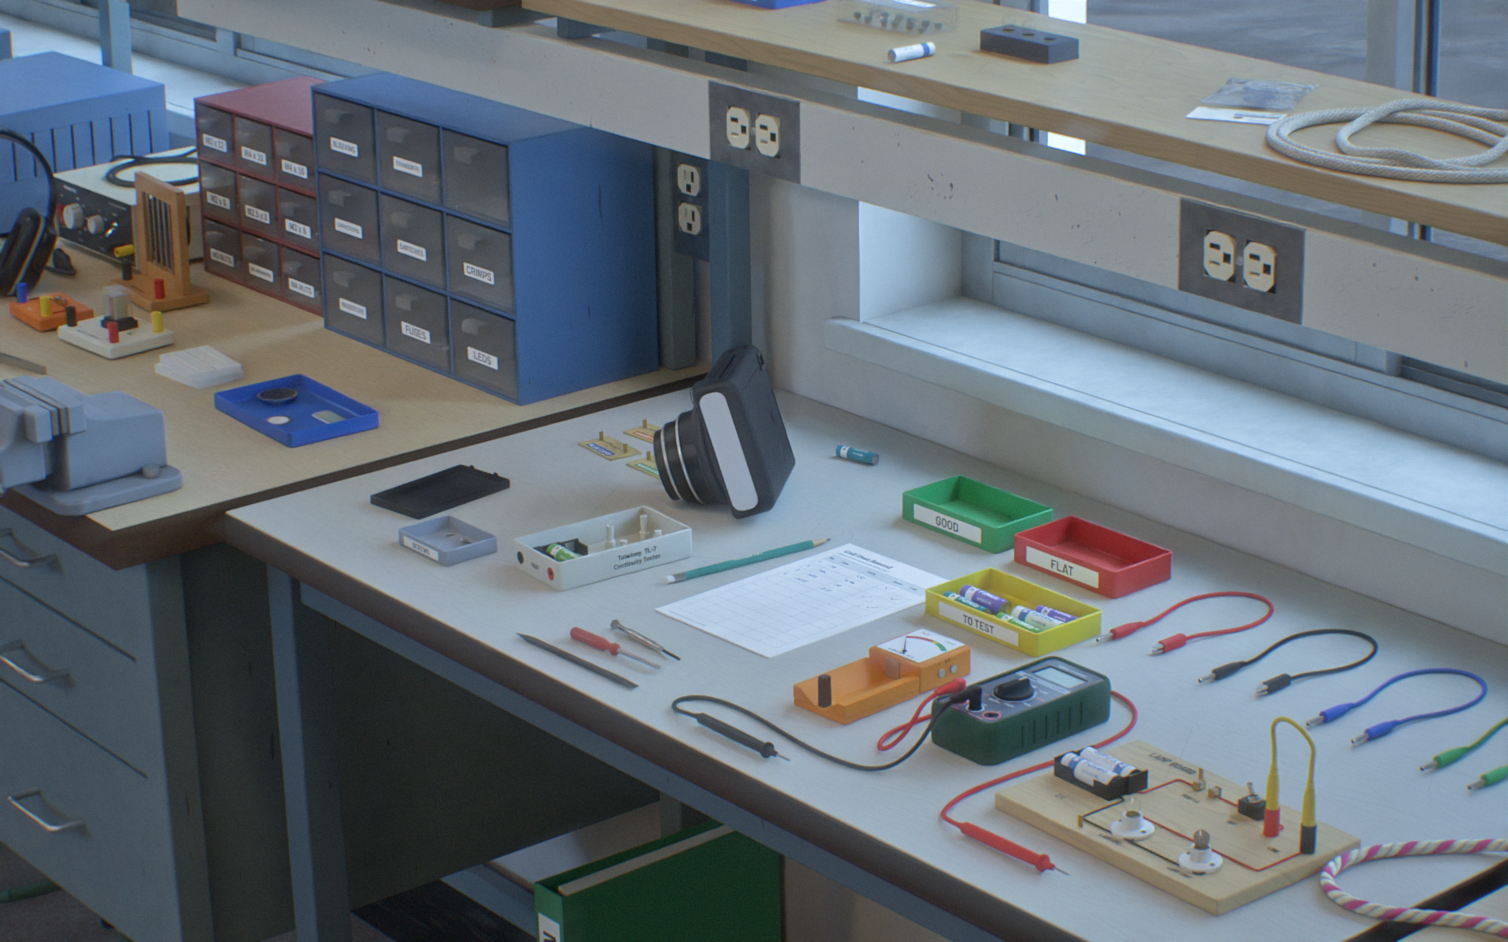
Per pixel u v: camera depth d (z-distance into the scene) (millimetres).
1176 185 2324
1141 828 2126
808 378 3080
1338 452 2615
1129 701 2360
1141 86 2431
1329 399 2727
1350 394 2706
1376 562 2549
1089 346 2909
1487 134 2239
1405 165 2162
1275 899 2055
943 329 2967
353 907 3114
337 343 3282
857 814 2194
